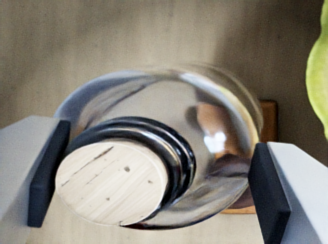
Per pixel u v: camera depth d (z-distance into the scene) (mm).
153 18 310
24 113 335
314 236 90
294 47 308
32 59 324
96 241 357
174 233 350
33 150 106
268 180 114
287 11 303
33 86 329
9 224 87
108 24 314
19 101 333
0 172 94
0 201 84
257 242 347
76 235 357
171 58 316
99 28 315
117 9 311
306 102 317
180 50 315
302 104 318
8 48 323
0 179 92
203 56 314
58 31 318
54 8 314
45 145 111
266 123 303
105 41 317
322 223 92
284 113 320
